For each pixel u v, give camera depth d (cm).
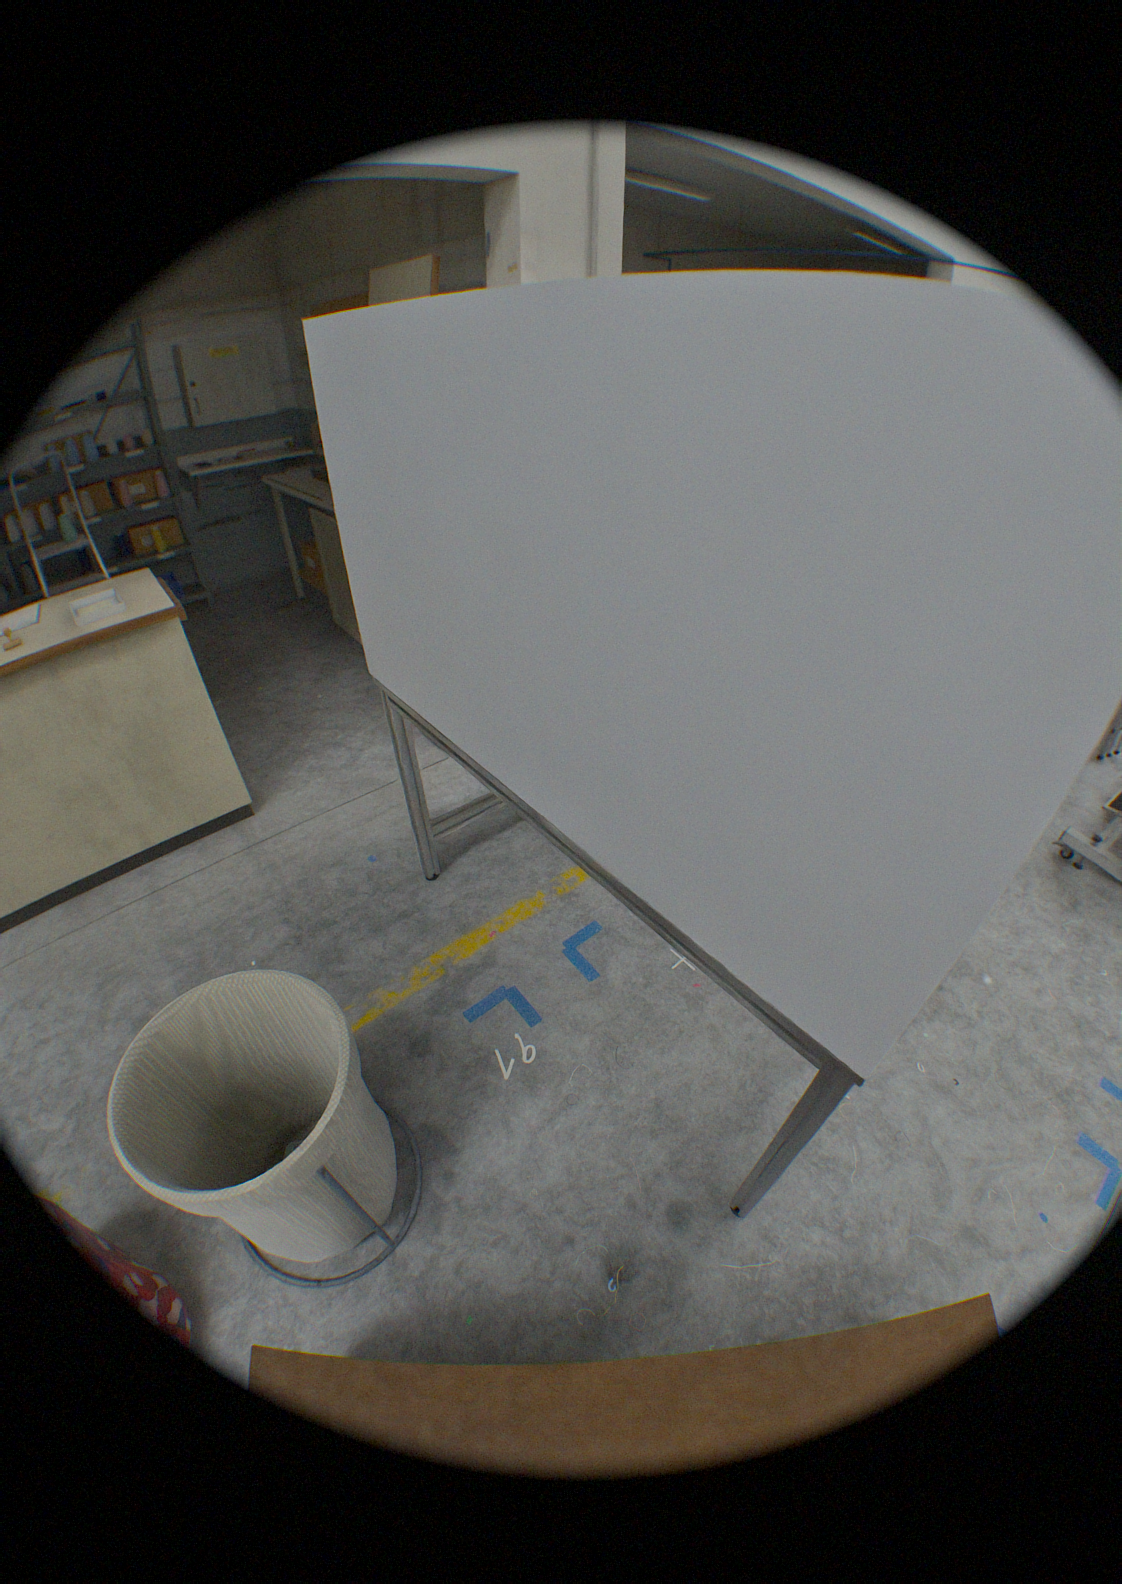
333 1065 126.8
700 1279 119.5
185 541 385.0
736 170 320.2
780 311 43.9
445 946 188.3
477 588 98.3
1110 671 37.6
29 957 176.1
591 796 98.2
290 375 387.0
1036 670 41.6
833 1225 127.3
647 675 75.5
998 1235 122.0
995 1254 118.6
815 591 53.3
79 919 190.1
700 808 78.4
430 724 142.2
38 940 181.8
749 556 57.0
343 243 271.4
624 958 186.0
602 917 198.5
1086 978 178.4
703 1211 130.7
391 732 170.9
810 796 63.7
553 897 204.9
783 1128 98.5
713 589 62.0
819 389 44.8
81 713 170.0
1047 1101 147.4
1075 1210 123.3
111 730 179.0
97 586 190.6
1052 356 31.4
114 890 201.3
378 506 113.8
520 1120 147.1
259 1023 115.8
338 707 300.2
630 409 59.8
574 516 73.3
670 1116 148.5
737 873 78.2
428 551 105.8
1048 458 35.0
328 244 281.9
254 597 421.4
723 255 546.5
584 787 98.7
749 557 57.1
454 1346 108.4
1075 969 181.3
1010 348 33.3
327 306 305.9
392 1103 149.2
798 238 542.1
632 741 83.5
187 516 365.1
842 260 635.9
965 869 52.9
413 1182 134.4
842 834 62.5
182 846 219.5
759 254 574.0
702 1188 134.8
